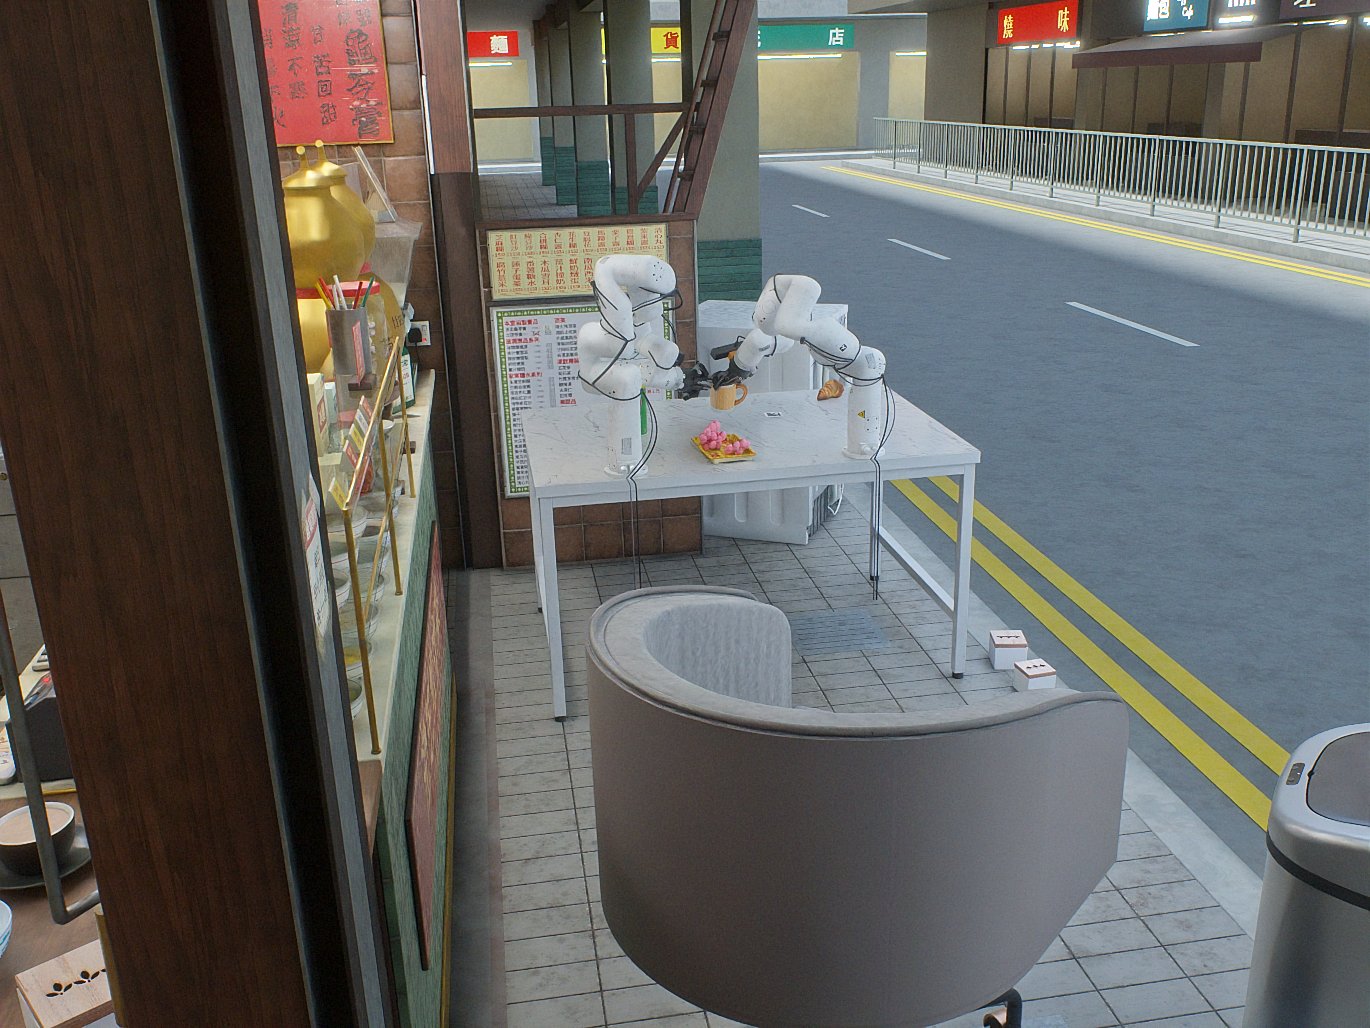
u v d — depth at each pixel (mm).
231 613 856
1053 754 1689
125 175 757
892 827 1564
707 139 5226
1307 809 1957
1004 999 2297
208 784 894
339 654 984
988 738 1569
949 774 1560
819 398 4226
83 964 1189
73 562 827
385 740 1791
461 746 3541
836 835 1565
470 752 3507
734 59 5141
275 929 941
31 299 770
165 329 789
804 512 4964
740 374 3777
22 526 814
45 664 2012
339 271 2776
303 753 894
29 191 751
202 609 852
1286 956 1979
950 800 1573
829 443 3733
